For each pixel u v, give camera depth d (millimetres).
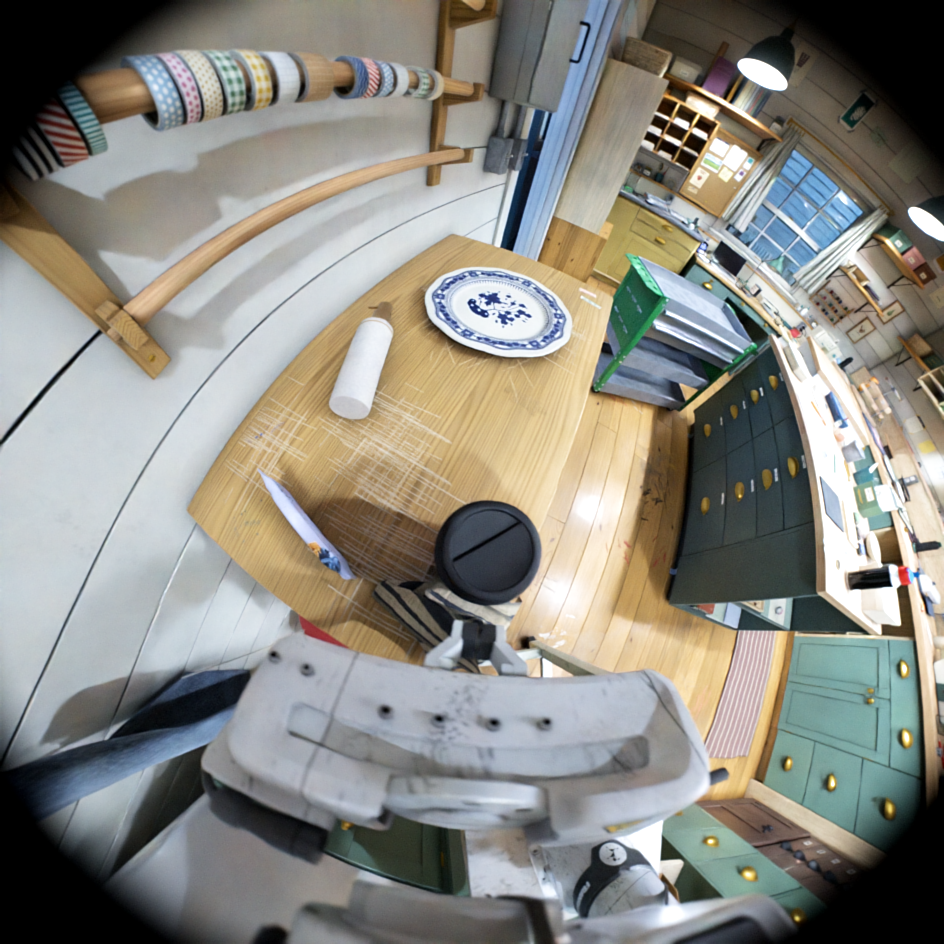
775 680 1059
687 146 1026
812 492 552
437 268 527
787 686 959
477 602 216
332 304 412
